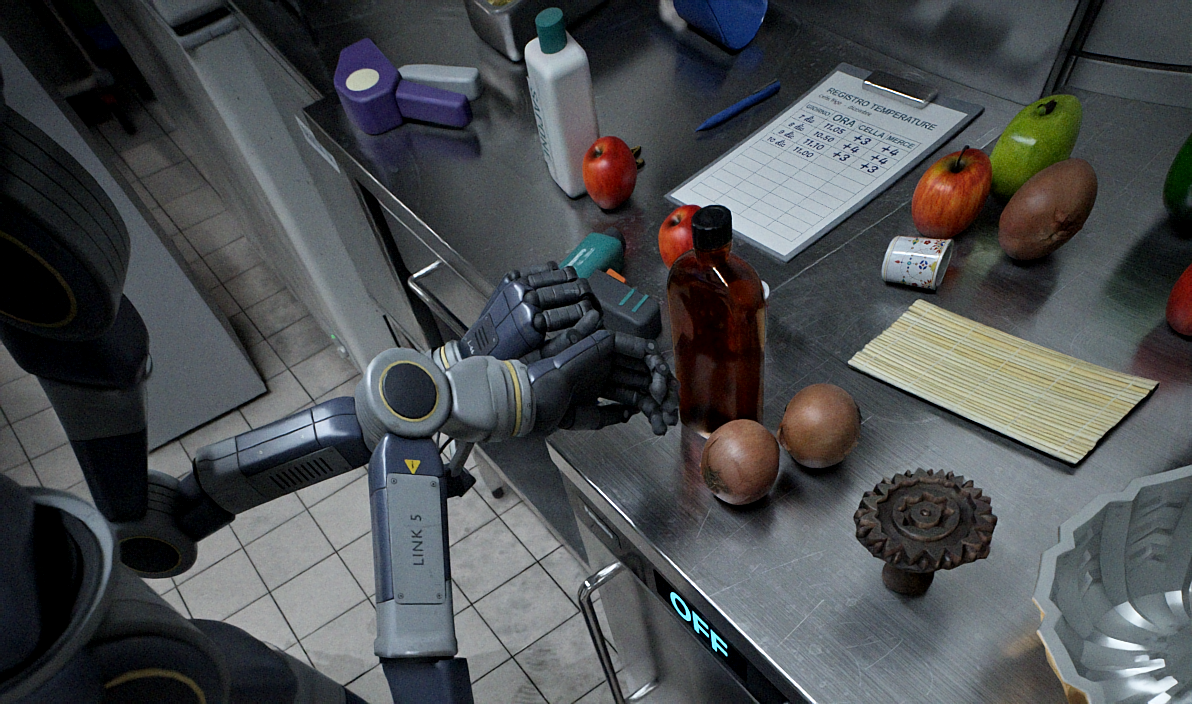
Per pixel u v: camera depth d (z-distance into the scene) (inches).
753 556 27.91
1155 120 34.62
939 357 30.57
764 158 40.37
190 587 81.59
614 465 31.24
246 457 30.94
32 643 12.29
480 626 72.95
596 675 68.15
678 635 33.81
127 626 13.91
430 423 23.25
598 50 48.48
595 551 37.45
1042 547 26.06
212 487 31.03
